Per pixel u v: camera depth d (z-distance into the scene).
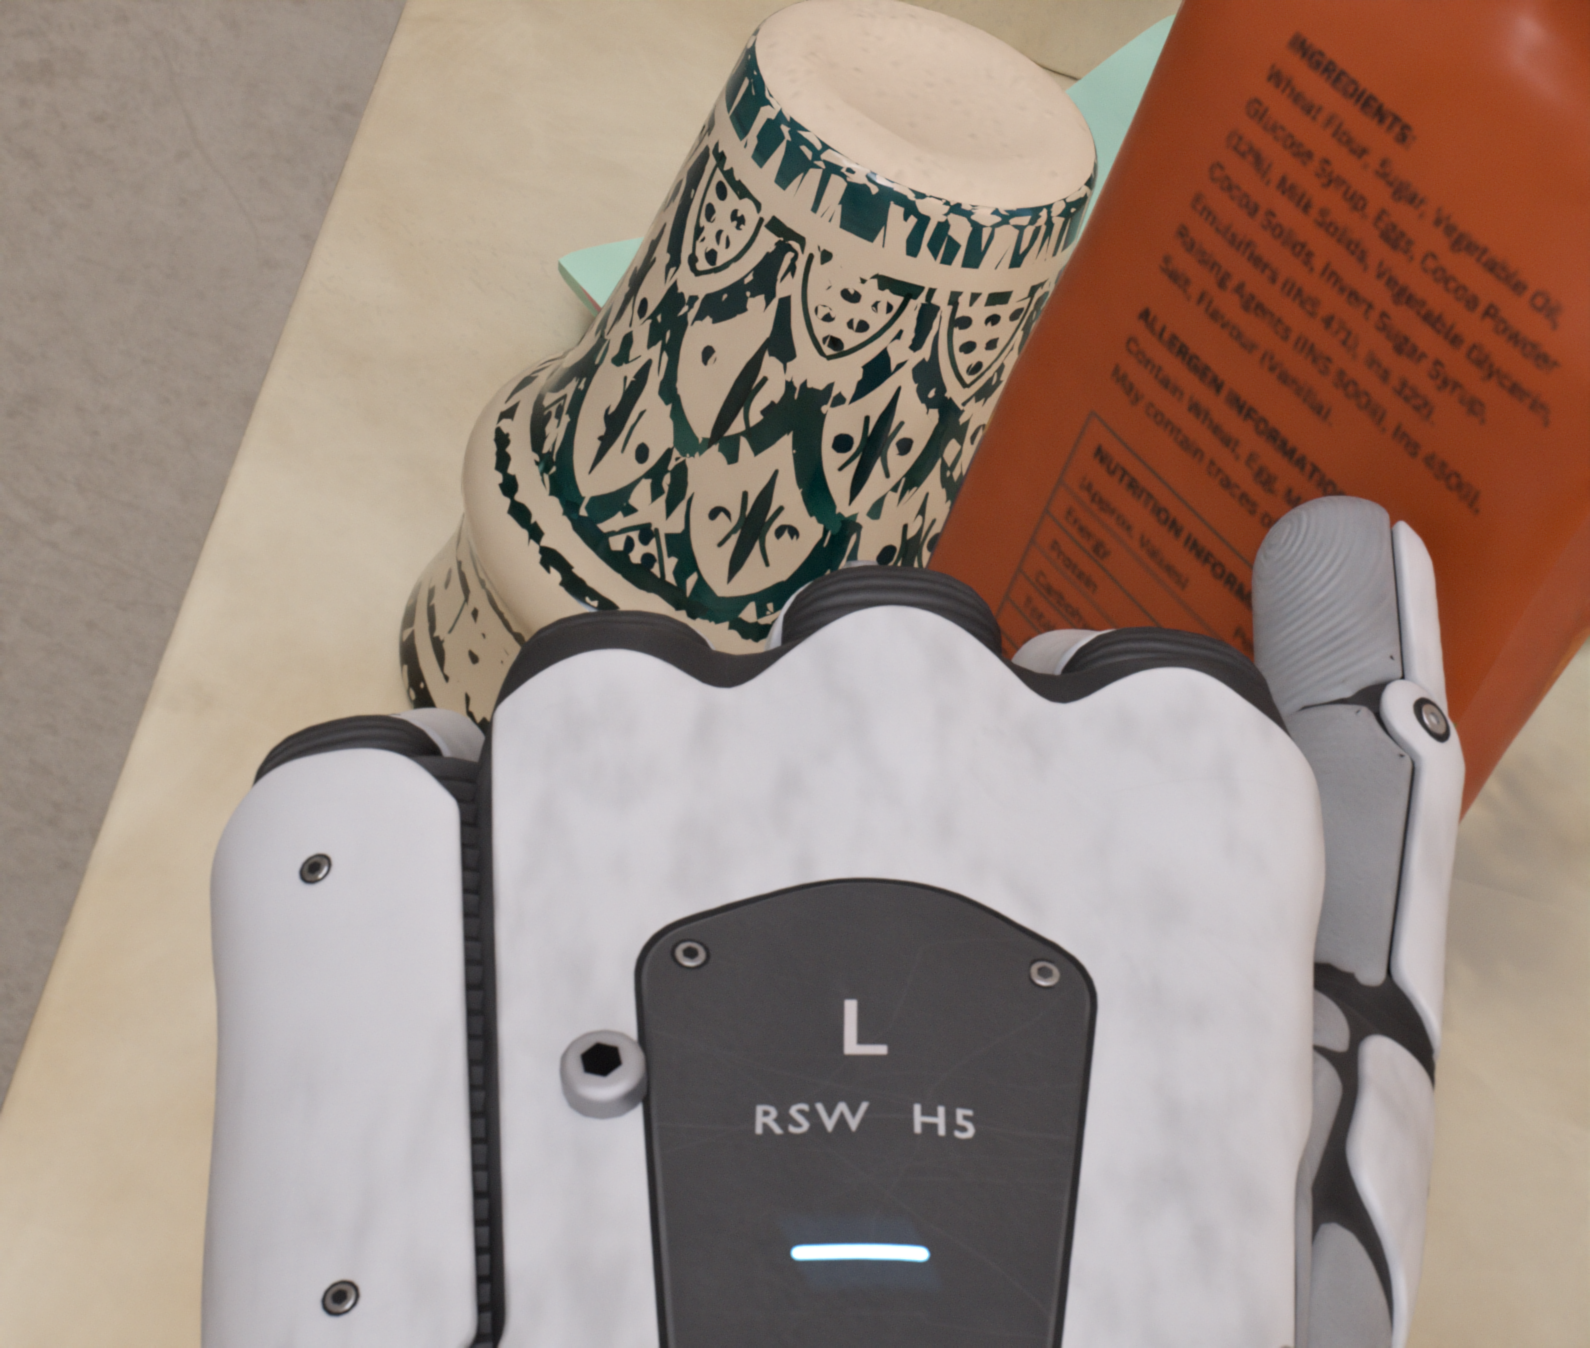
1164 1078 0.189
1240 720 0.217
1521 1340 0.390
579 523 0.394
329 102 0.678
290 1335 0.173
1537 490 0.276
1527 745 0.503
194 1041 0.357
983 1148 0.183
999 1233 0.178
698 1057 0.187
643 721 0.211
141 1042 0.354
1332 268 0.290
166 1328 0.322
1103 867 0.204
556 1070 0.186
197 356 0.714
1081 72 0.642
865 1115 0.183
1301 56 0.294
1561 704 0.517
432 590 0.423
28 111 0.683
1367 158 0.288
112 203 0.694
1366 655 0.257
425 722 0.228
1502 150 0.280
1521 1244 0.405
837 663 0.216
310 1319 0.173
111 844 0.378
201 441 0.726
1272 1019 0.196
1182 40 0.304
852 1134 0.182
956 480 0.392
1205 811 0.209
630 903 0.198
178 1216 0.335
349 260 0.500
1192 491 0.304
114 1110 0.344
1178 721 0.215
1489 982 0.450
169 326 0.710
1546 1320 0.395
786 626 0.225
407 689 0.418
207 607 0.421
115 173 0.690
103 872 0.374
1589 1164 0.423
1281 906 0.205
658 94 0.579
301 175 0.688
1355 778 0.243
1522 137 0.280
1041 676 0.222
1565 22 0.282
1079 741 0.214
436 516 0.455
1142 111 0.309
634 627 0.220
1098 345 0.312
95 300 0.707
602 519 0.392
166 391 0.719
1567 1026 0.447
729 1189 0.179
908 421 0.381
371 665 0.423
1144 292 0.306
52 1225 0.328
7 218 0.697
